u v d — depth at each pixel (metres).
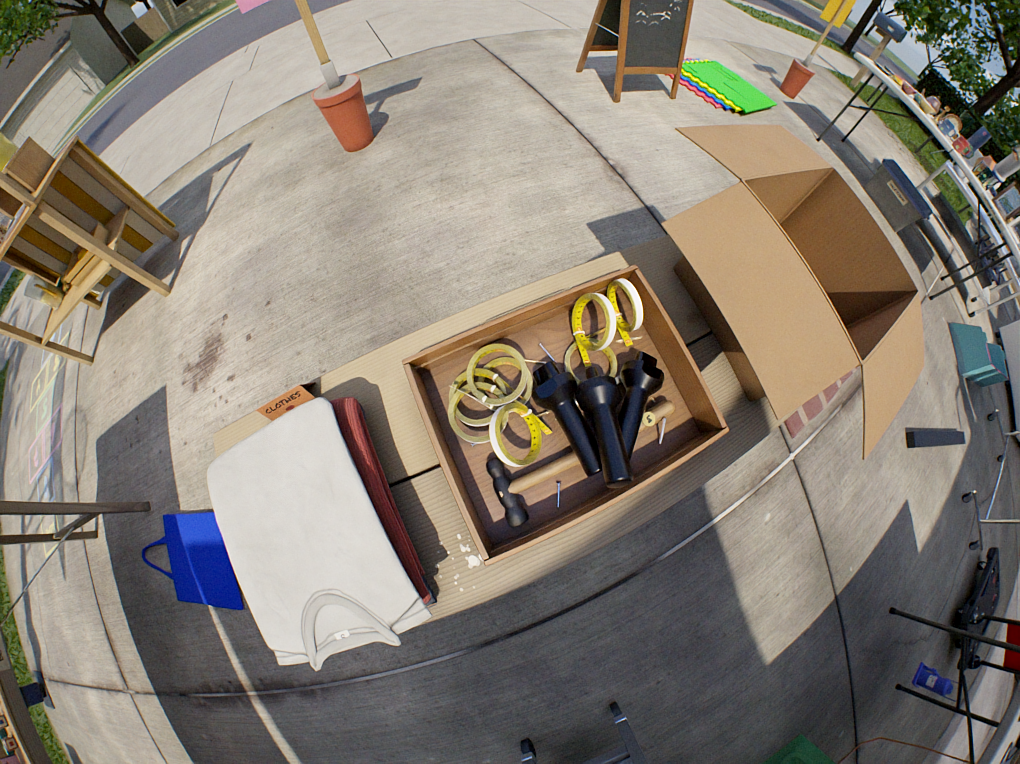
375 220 1.112
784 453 0.879
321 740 0.600
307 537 0.343
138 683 0.536
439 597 0.412
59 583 0.591
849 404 0.923
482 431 0.469
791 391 0.297
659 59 1.174
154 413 0.897
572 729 0.650
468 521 0.374
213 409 0.909
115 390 0.919
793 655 0.671
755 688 0.648
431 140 1.246
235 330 0.992
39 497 0.711
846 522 0.797
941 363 0.984
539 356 0.500
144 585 0.696
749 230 0.326
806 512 0.819
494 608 0.770
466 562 0.428
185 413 0.902
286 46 1.864
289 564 0.332
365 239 1.088
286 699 0.640
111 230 0.772
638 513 0.447
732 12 2.537
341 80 0.966
